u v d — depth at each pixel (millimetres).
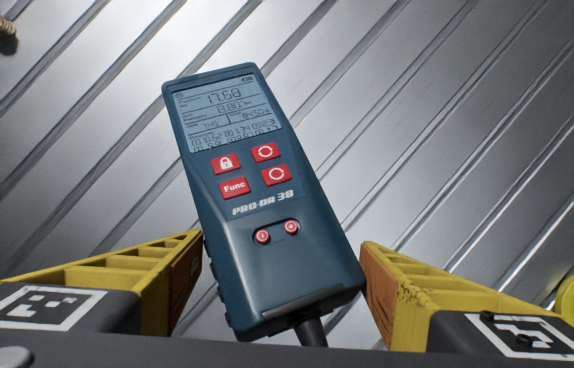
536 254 399
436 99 392
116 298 85
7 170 367
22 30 368
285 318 141
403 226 390
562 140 401
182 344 57
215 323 379
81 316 75
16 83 368
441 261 393
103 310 79
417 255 391
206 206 157
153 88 375
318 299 138
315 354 57
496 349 75
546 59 400
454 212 394
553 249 400
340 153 399
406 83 392
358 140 388
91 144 372
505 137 397
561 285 397
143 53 375
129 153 374
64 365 50
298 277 141
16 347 52
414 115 391
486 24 396
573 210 401
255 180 165
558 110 400
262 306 135
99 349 54
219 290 150
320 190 165
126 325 81
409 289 106
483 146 408
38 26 369
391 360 57
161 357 54
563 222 401
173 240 140
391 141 390
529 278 398
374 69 389
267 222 152
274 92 382
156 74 376
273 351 57
